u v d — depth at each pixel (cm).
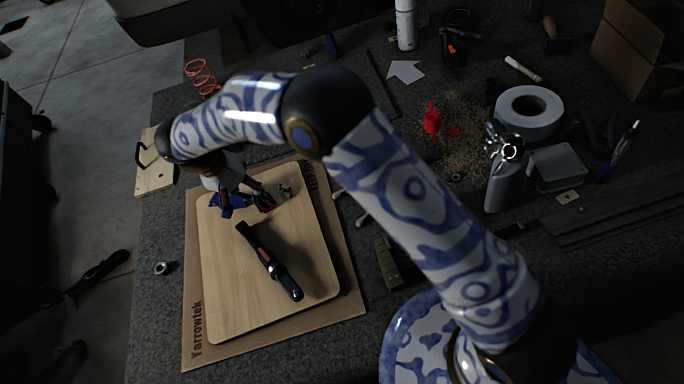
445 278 36.3
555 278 71.2
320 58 129.6
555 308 39.6
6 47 381.3
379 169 33.5
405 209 34.4
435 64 115.6
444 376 56.5
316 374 69.8
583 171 77.9
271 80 36.2
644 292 75.1
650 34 80.5
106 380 159.6
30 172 226.4
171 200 103.3
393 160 33.7
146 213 102.3
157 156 114.3
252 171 103.2
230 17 233.7
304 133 33.1
